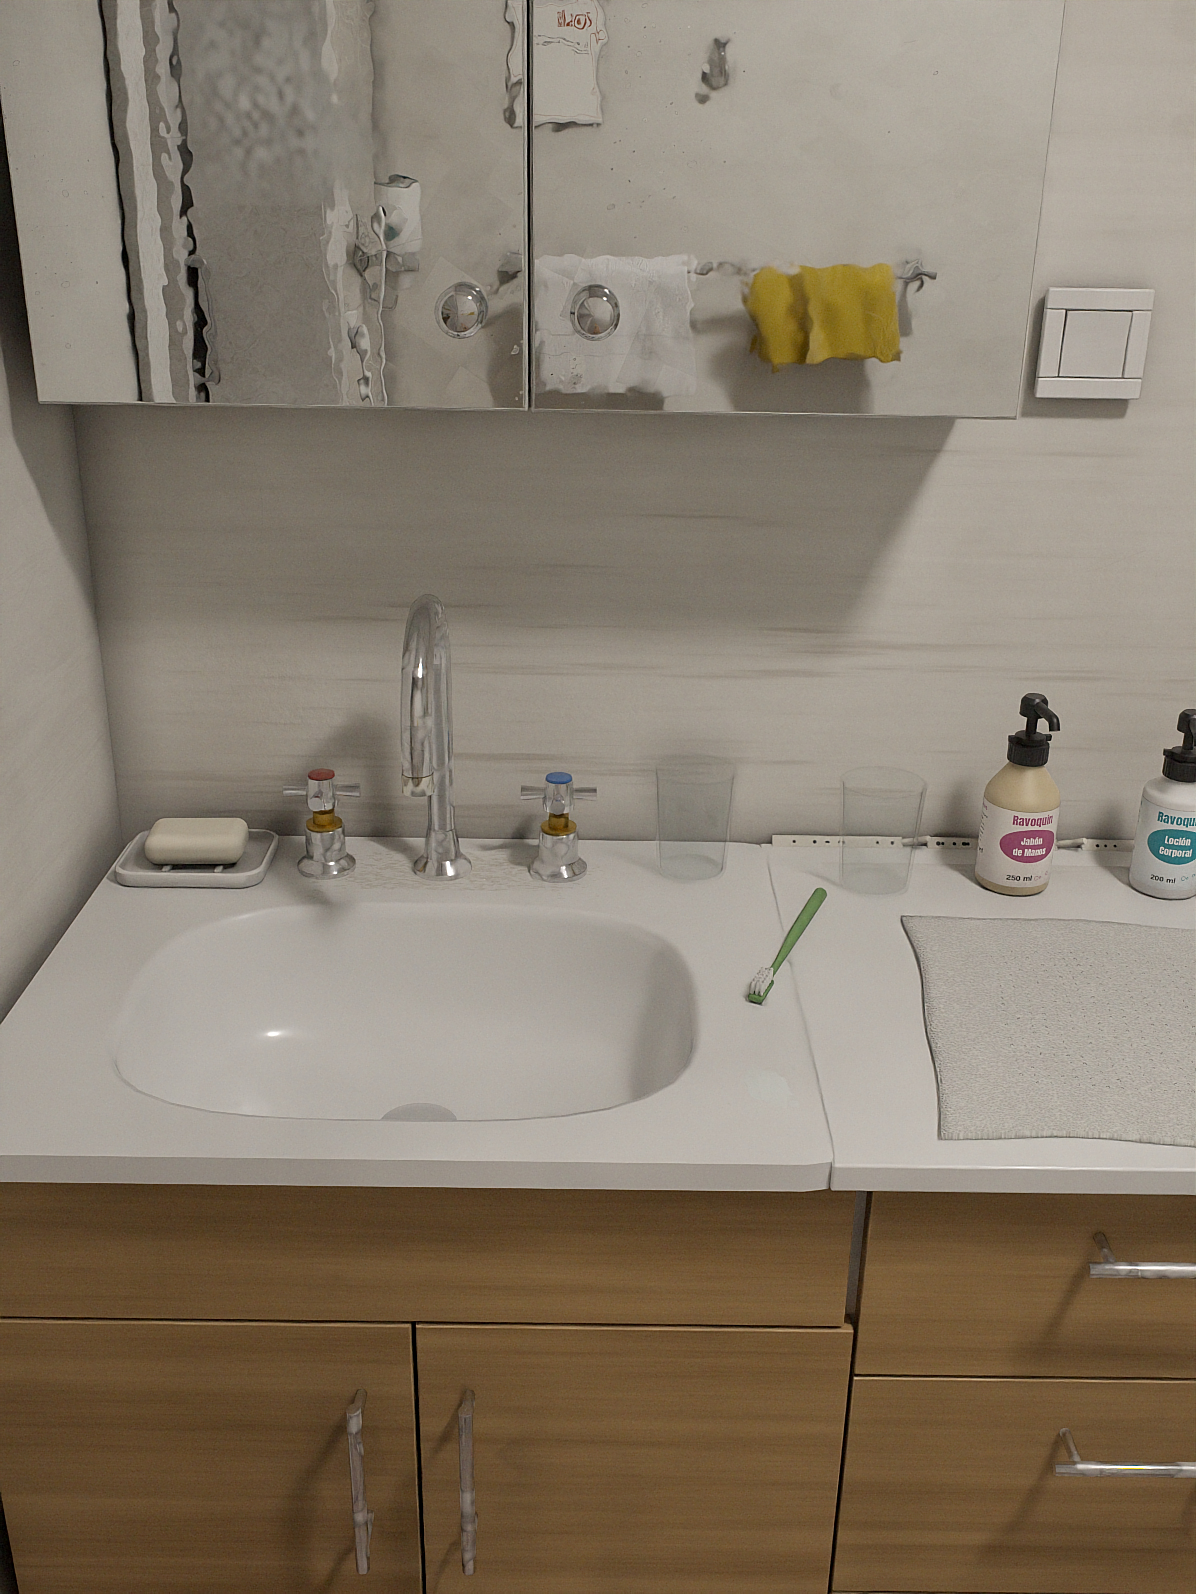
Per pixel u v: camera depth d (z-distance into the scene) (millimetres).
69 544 1224
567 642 1305
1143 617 1297
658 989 1207
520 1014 1263
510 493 1255
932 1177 933
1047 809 1249
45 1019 1071
